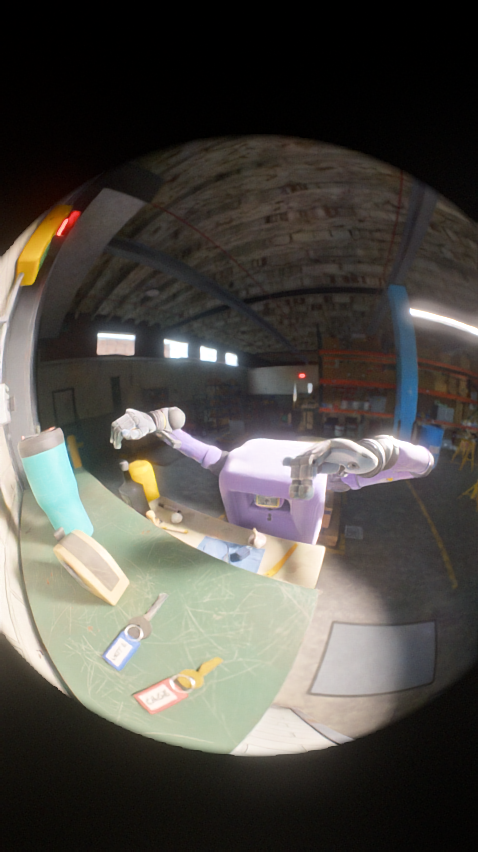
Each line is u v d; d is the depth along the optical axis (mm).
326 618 786
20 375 230
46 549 120
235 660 71
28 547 99
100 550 111
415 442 4535
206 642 87
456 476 2171
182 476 3060
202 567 176
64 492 149
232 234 1630
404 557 1103
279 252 2359
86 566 88
